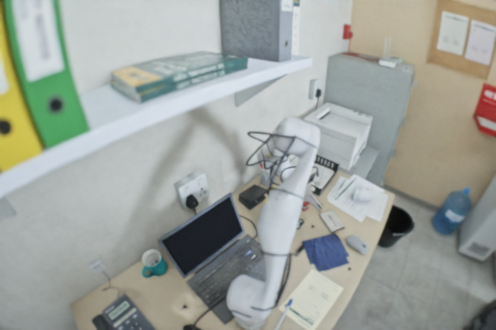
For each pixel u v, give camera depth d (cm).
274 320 55.1
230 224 82.0
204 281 66.8
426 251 131.7
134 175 64.0
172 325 51.1
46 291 40.3
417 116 157.8
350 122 141.3
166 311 55.3
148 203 71.3
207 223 74.4
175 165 76.8
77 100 23.9
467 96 121.8
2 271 27.7
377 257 137.1
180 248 66.3
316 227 90.5
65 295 46.6
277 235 43.2
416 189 177.4
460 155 138.3
